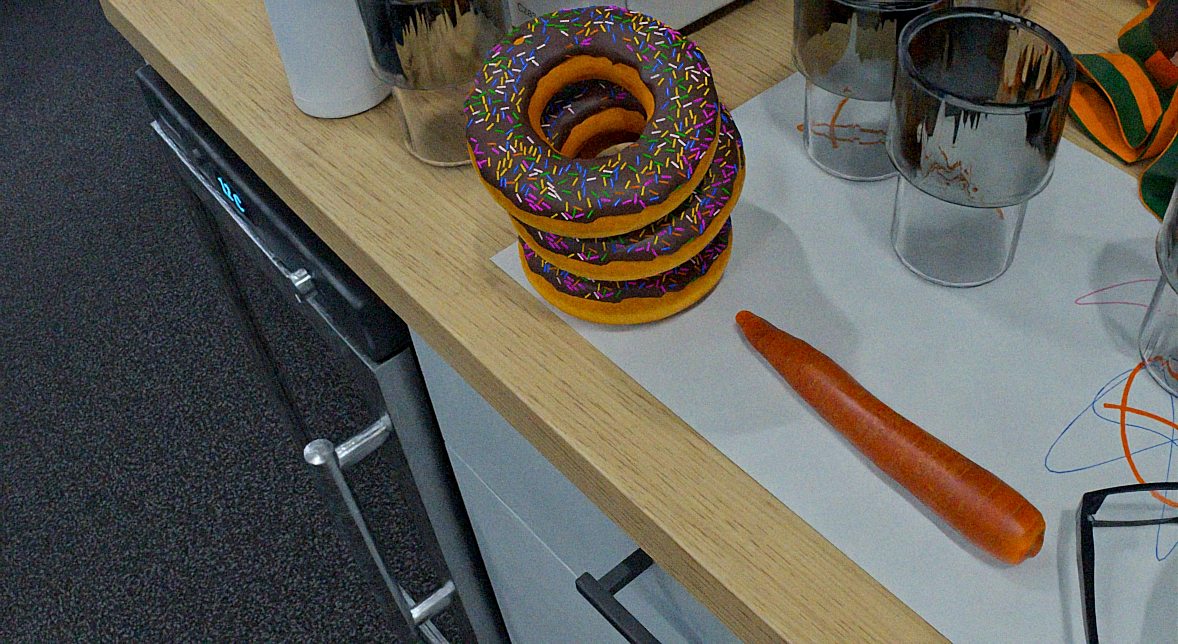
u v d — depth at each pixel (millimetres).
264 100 663
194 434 1651
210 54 713
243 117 653
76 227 2050
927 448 410
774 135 592
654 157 410
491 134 418
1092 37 646
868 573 403
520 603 828
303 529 1514
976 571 398
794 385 456
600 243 433
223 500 1558
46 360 1794
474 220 564
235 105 663
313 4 578
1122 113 558
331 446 709
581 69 437
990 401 454
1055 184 548
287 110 652
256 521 1528
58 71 2507
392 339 668
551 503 604
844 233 533
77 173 2181
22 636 1405
